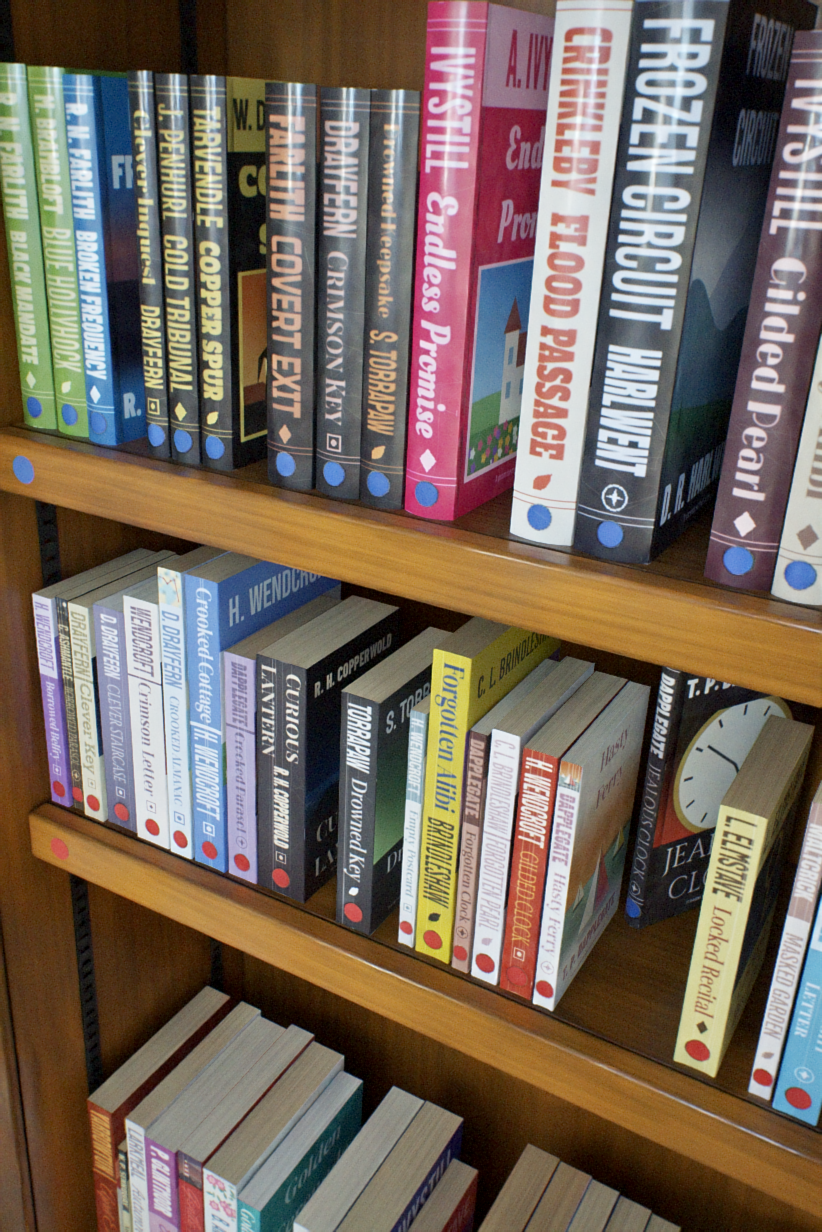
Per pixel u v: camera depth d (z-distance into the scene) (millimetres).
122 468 630
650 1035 621
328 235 542
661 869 689
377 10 722
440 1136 904
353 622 704
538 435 523
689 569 516
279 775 683
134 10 706
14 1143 873
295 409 584
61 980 871
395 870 694
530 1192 857
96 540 788
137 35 713
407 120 503
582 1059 606
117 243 625
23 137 621
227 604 665
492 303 544
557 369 507
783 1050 589
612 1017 632
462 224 507
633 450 500
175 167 572
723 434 587
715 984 576
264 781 691
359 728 633
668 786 662
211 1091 930
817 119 422
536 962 634
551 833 599
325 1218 835
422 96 500
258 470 628
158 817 750
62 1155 928
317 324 567
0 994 815
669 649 499
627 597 501
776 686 480
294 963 698
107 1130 915
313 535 578
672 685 633
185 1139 887
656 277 470
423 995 650
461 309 522
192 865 741
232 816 715
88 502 653
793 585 483
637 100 452
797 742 598
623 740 628
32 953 834
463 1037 645
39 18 647
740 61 455
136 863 744
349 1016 1060
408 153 508
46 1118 897
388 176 514
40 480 667
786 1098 573
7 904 798
